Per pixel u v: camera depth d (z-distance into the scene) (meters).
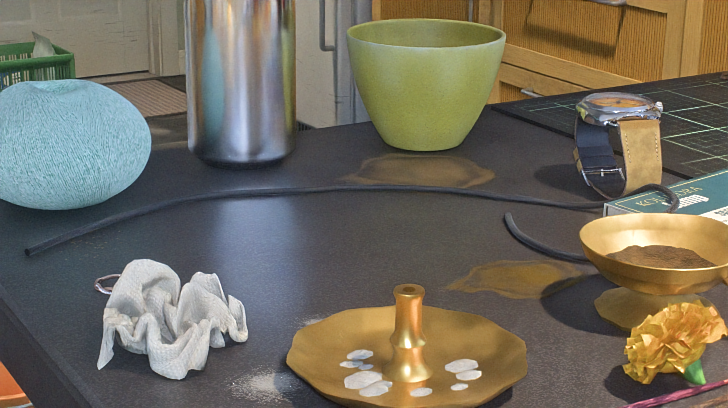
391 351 0.512
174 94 4.834
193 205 0.696
